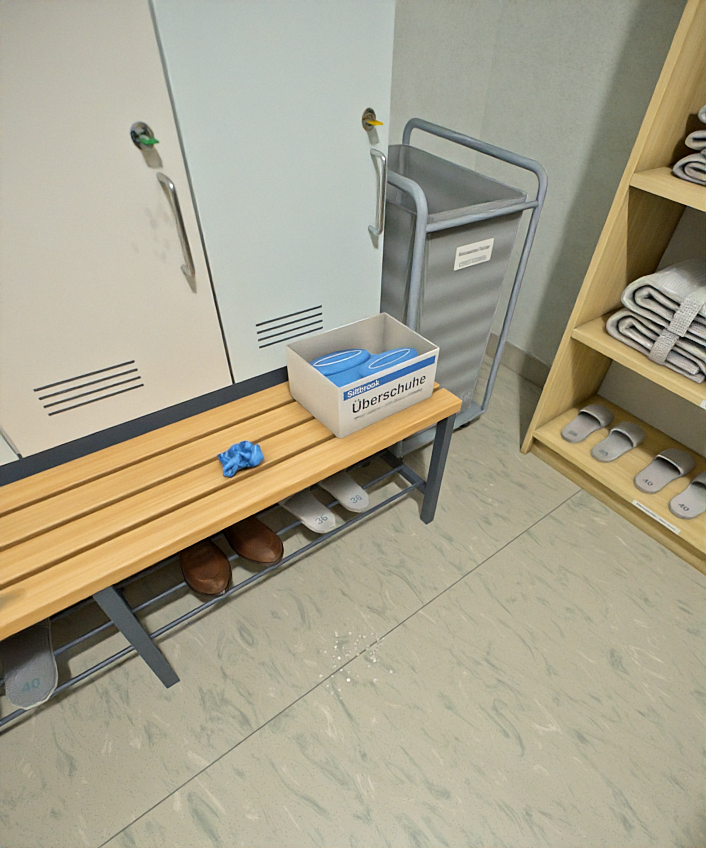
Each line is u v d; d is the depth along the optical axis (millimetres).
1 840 846
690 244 1304
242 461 874
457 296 1206
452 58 1381
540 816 946
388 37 780
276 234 863
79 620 1118
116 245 715
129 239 721
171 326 843
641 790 993
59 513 779
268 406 1004
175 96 652
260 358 1007
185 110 668
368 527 1375
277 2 660
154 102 642
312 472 892
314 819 908
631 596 1304
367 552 1318
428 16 1267
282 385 1054
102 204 673
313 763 969
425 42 1304
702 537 1318
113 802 897
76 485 828
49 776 914
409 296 1079
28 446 812
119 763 938
